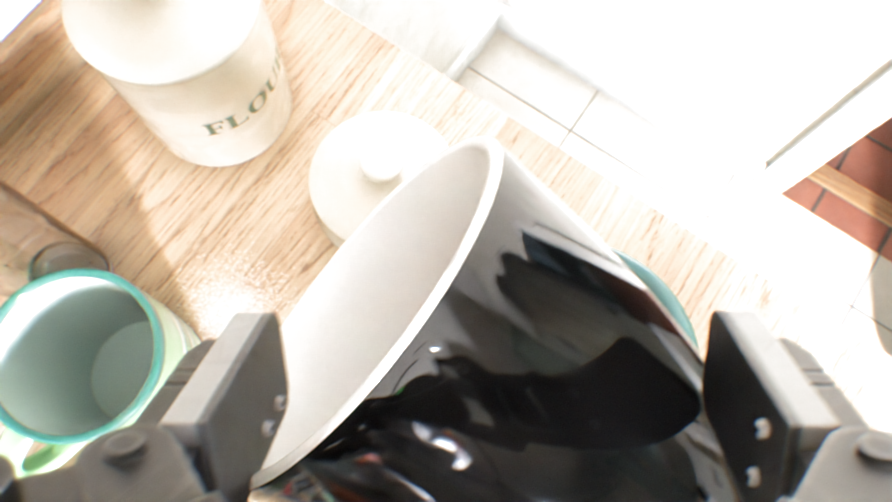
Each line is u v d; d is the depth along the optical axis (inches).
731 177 59.78
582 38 57.47
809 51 45.04
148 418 4.33
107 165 19.99
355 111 20.78
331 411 6.94
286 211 19.93
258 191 20.03
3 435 14.62
